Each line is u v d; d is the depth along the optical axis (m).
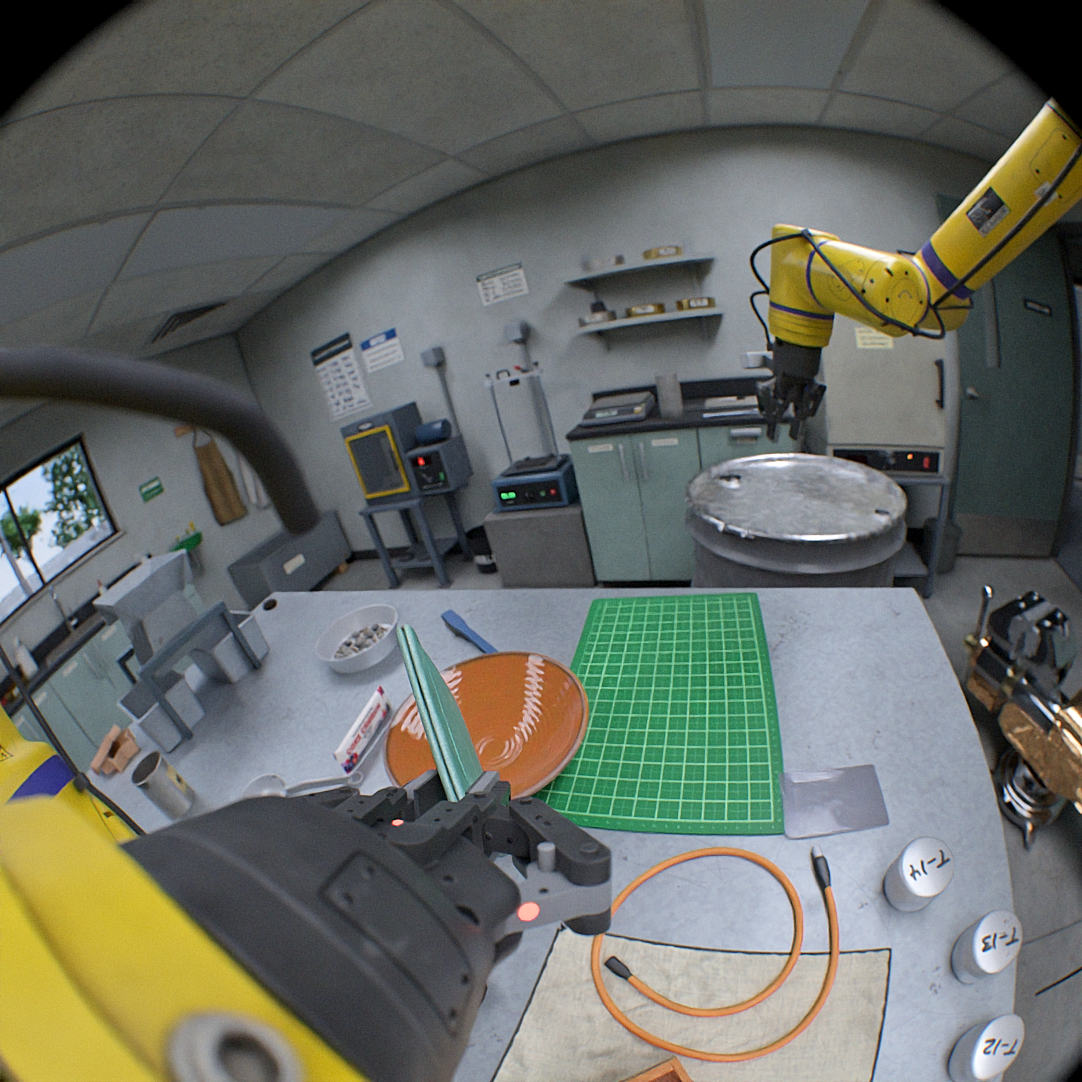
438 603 0.968
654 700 0.580
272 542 3.562
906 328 0.316
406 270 2.274
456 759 0.193
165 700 0.689
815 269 0.368
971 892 0.216
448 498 3.038
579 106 1.081
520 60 0.703
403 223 2.078
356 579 3.540
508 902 0.087
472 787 0.171
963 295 0.273
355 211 1.704
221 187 0.891
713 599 0.734
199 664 0.923
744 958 0.278
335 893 0.052
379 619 0.942
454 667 0.643
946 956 0.181
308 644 0.957
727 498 1.127
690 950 0.302
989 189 0.125
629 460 1.954
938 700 0.417
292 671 0.873
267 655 0.963
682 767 0.479
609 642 0.709
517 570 2.680
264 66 0.375
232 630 0.858
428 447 2.554
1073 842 0.471
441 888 0.088
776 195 1.378
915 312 0.308
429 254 2.173
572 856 0.103
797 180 1.274
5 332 0.607
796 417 0.608
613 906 0.356
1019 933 0.128
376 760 0.606
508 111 1.066
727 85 0.816
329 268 2.385
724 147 1.307
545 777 0.441
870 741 0.418
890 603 0.595
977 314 1.108
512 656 0.637
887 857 0.299
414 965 0.051
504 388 2.563
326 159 1.062
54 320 0.879
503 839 0.144
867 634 0.560
